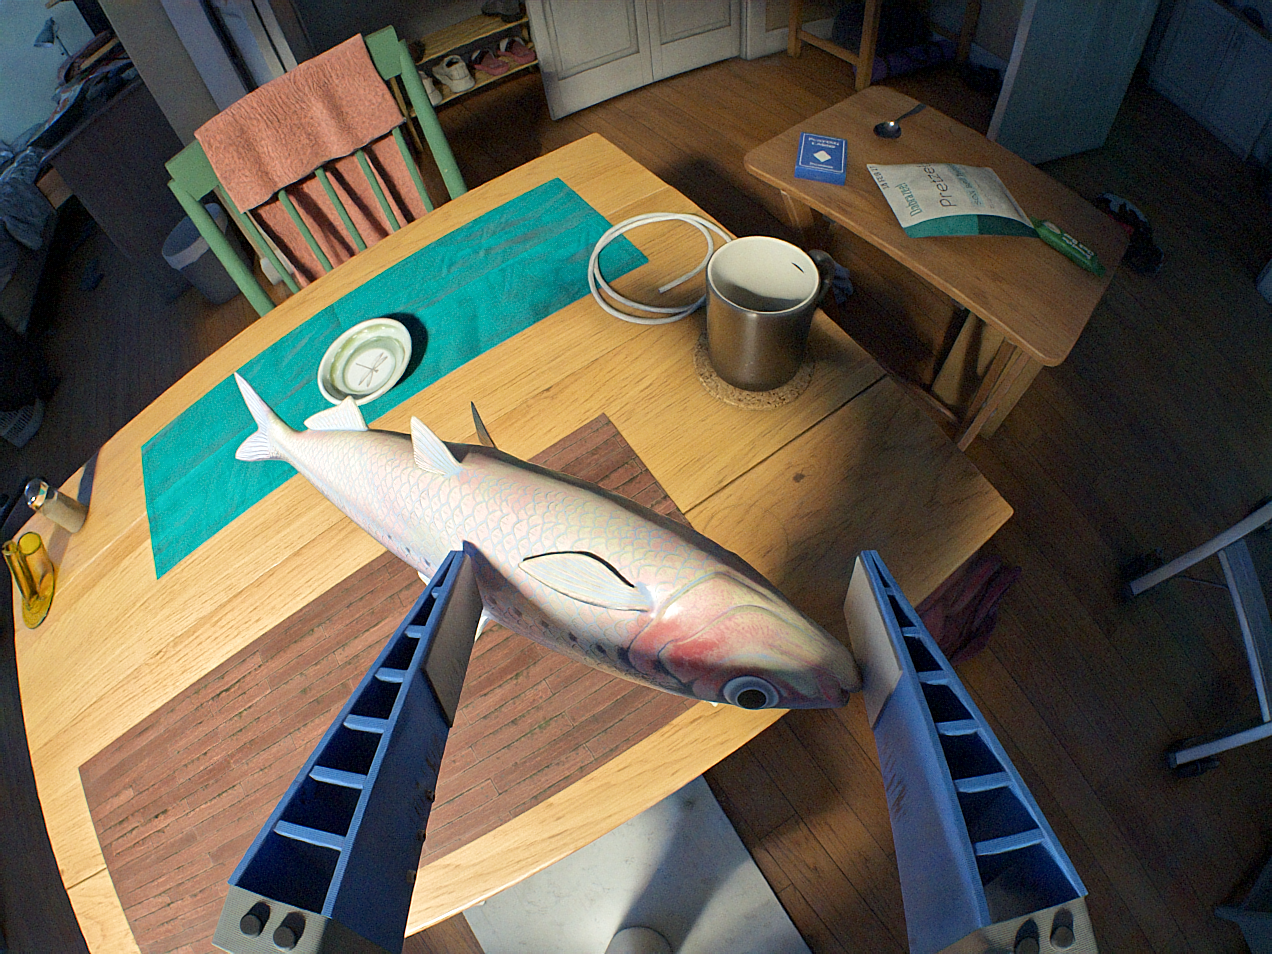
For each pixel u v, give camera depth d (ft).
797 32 6.416
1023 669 3.297
